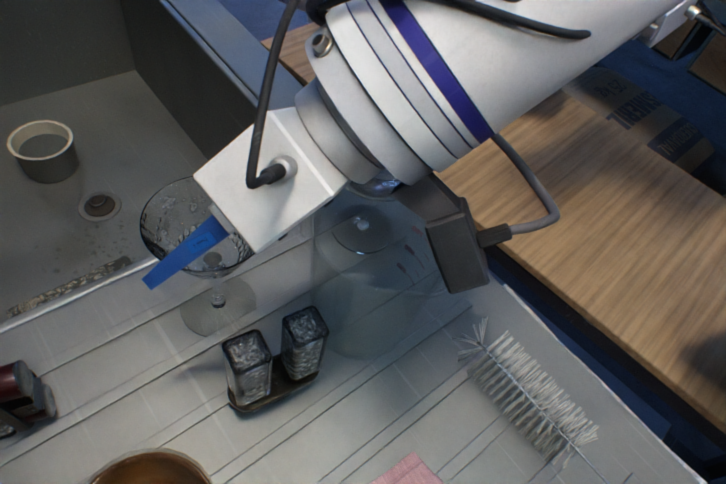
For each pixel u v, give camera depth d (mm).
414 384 492
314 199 240
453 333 532
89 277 765
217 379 464
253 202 246
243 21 2324
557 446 479
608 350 755
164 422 436
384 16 223
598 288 772
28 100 968
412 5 218
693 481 480
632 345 721
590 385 522
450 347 522
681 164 1776
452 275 277
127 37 1009
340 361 493
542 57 221
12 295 739
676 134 1833
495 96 230
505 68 222
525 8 209
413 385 491
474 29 213
